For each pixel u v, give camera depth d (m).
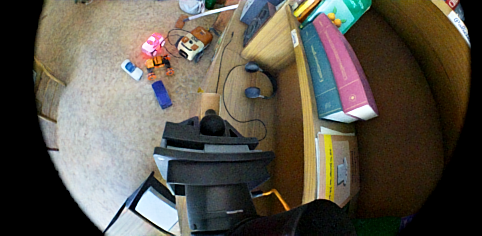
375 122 0.210
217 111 0.173
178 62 1.223
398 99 0.171
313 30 0.249
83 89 0.453
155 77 0.979
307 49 0.247
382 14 0.241
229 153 0.088
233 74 0.562
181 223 0.158
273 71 0.715
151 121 0.820
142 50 0.962
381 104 0.212
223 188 0.064
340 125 0.206
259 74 0.652
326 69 0.190
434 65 0.061
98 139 0.417
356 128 0.252
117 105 0.673
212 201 0.053
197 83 1.245
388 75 0.215
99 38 0.702
